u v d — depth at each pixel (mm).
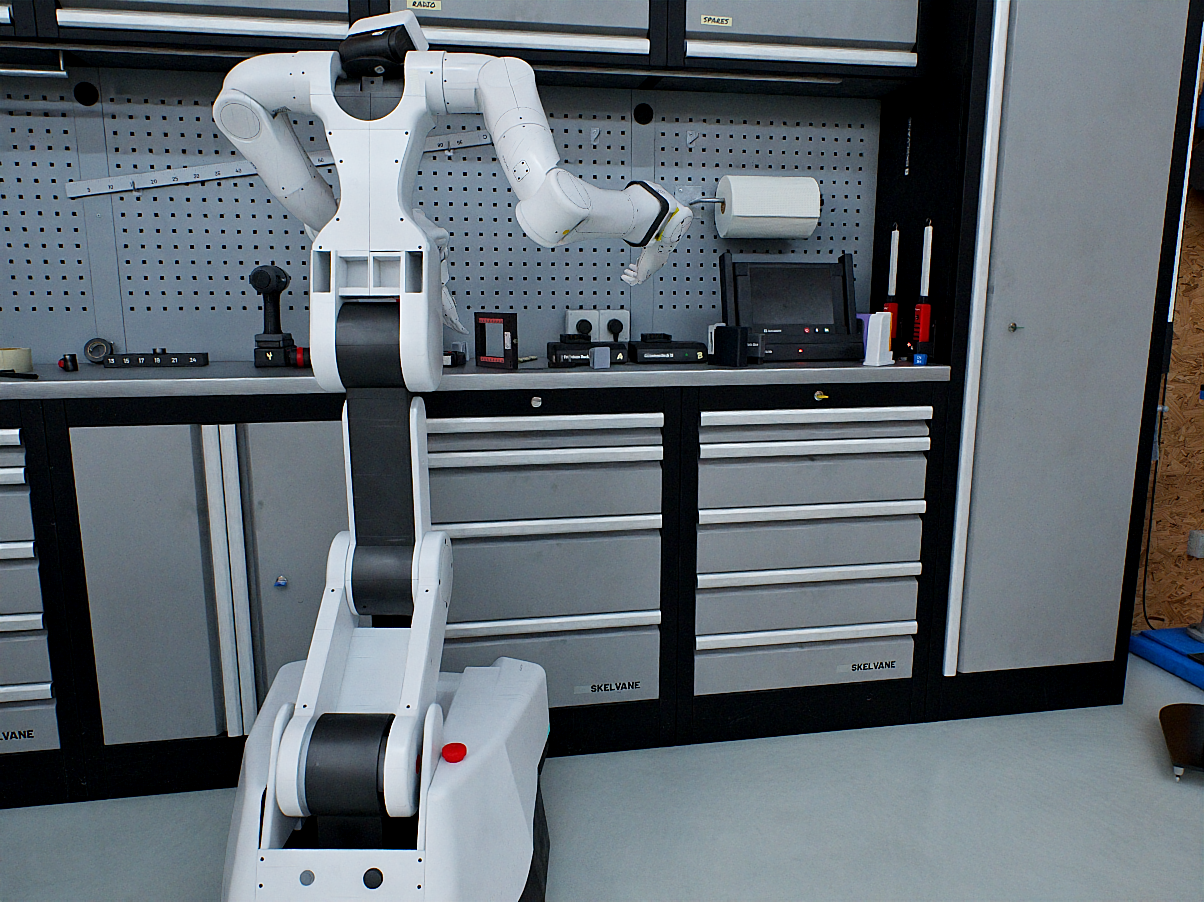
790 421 2105
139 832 1870
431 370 1508
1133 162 2152
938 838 1851
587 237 1444
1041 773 2099
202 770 2015
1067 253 2165
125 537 1892
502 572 2056
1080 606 2361
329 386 1517
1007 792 2020
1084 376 2236
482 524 2018
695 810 1950
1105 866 1762
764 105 2394
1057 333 2200
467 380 1957
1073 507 2301
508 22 2013
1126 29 2087
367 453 1548
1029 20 2040
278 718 1399
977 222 2110
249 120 1514
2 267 2137
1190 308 2785
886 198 2439
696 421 2074
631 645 2148
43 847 1820
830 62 2151
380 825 1375
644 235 1588
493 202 2314
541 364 2188
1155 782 2061
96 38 1869
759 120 2399
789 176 2442
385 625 2029
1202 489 2917
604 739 2182
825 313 2314
